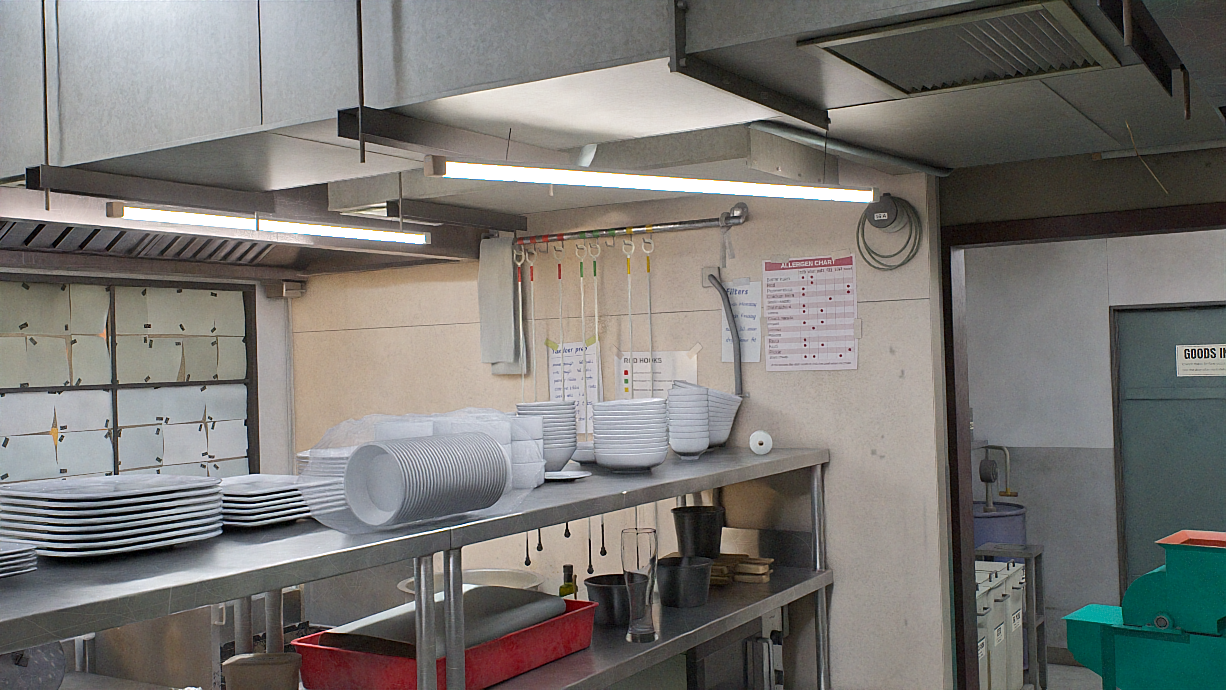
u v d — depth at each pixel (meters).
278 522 2.056
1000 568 5.963
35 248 3.630
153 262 3.979
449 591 2.039
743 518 3.605
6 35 2.407
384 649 2.348
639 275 3.795
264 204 2.727
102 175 2.378
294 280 4.547
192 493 1.840
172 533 1.806
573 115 1.962
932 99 2.365
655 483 2.612
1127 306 6.716
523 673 2.385
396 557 1.893
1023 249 7.020
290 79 1.986
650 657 2.548
